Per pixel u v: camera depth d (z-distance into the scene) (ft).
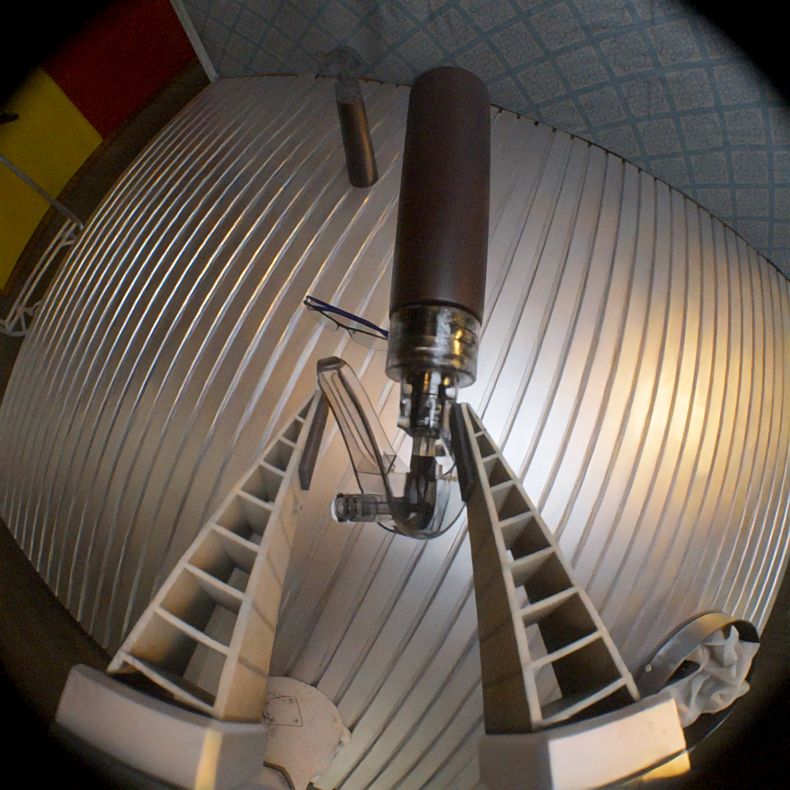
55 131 3.704
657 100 1.103
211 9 1.277
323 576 1.248
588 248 1.480
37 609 3.267
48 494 1.364
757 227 1.315
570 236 1.536
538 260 1.513
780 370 1.285
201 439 1.382
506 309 1.427
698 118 1.021
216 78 1.989
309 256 1.529
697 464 1.242
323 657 1.172
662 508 1.214
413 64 1.621
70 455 1.403
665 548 1.174
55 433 1.440
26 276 4.735
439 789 0.968
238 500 0.211
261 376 1.423
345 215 1.568
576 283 1.439
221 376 1.434
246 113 1.846
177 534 1.301
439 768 1.026
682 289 1.413
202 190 1.691
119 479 1.363
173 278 1.565
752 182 1.094
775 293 1.385
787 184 0.905
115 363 1.490
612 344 1.374
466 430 0.303
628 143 1.493
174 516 1.318
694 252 1.457
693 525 1.181
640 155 1.511
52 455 1.410
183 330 1.495
